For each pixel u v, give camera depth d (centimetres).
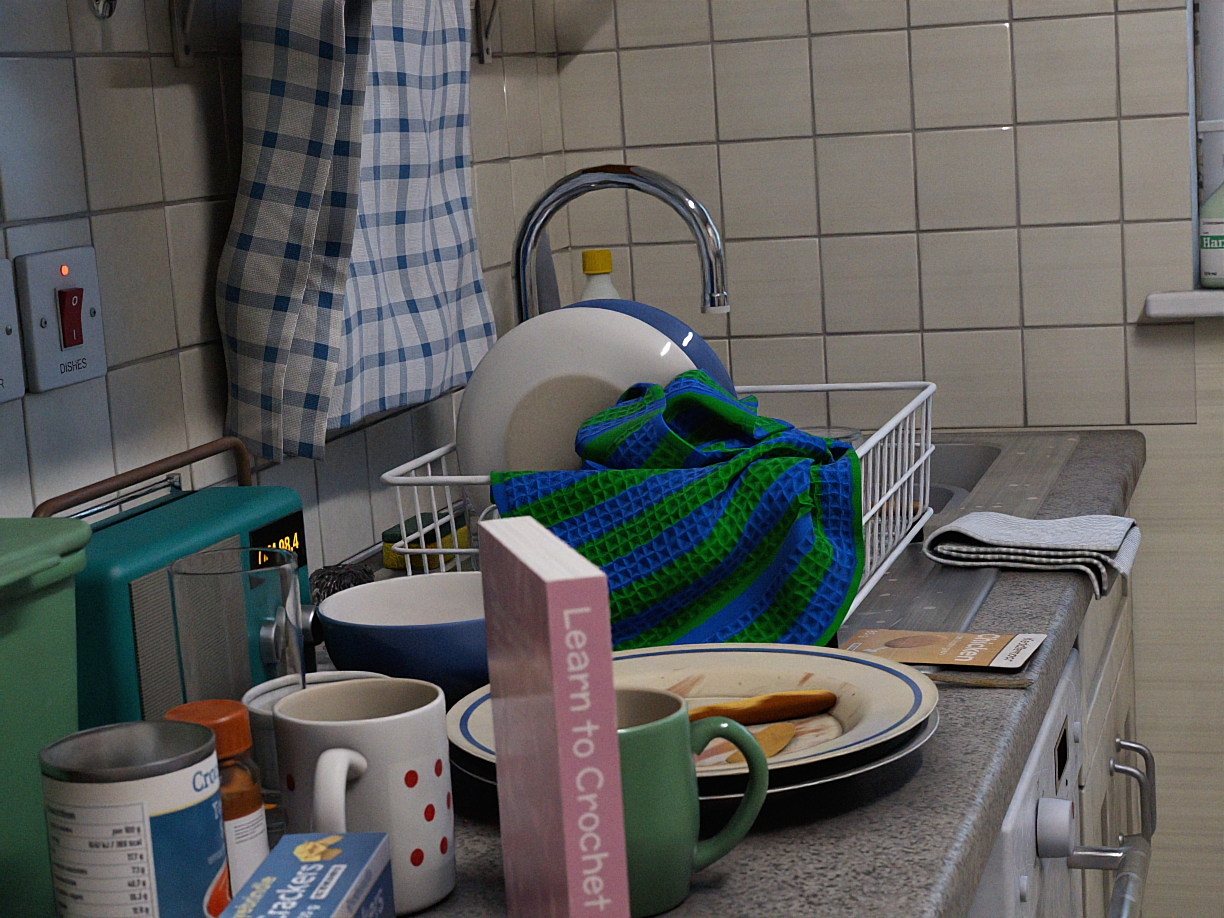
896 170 230.6
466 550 150.5
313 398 160.0
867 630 149.2
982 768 119.5
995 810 117.4
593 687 79.7
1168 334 225.5
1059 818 147.6
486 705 125.8
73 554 102.8
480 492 161.2
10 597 97.6
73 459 144.5
